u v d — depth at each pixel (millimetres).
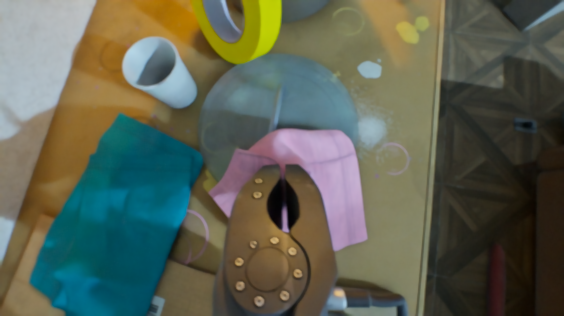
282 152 224
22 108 300
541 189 935
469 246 1066
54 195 314
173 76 258
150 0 363
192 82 310
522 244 1056
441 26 329
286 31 341
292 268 108
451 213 1096
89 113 333
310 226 127
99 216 301
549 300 832
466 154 1141
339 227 284
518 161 1122
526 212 1079
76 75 346
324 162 268
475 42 1245
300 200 143
